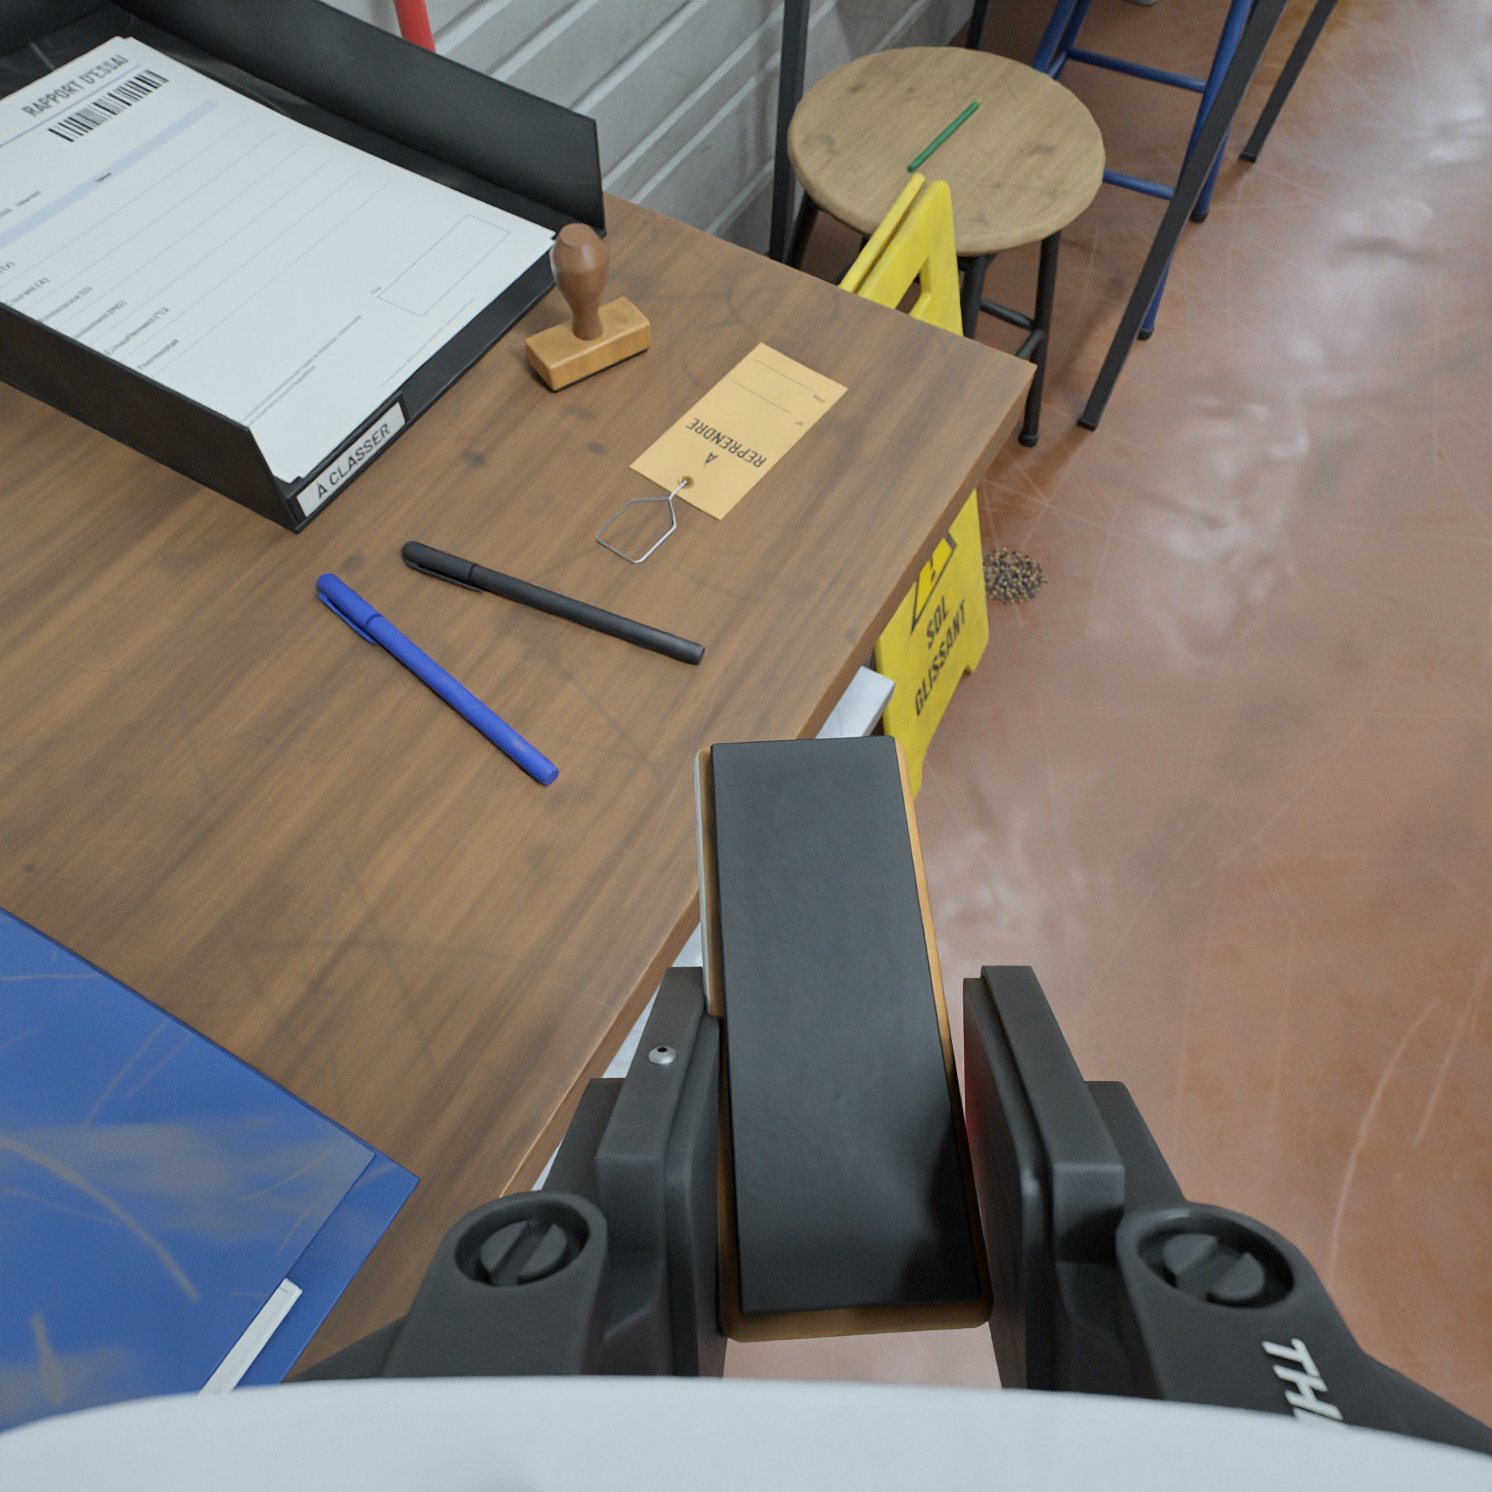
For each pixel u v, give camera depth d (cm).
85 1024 33.5
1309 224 183.7
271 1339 34.5
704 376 56.7
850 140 113.9
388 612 48.6
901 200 86.5
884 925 11.2
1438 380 166.0
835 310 59.5
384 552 50.2
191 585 49.0
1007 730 133.7
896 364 57.5
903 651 110.0
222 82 66.6
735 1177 10.1
